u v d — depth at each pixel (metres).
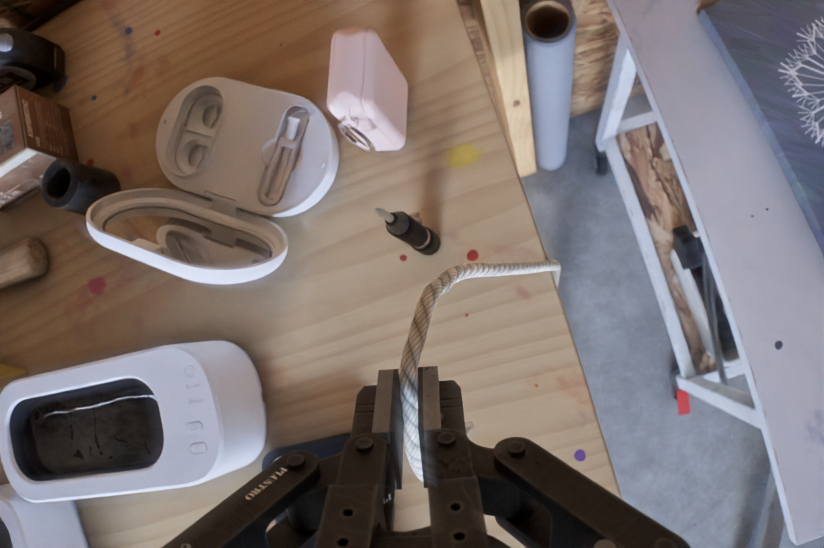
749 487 1.157
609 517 0.134
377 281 0.409
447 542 0.125
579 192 1.273
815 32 0.458
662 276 1.056
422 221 0.406
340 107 0.327
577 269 1.262
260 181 0.408
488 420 0.388
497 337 0.391
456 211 0.402
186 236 0.391
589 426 0.375
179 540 0.135
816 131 0.453
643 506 1.197
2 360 0.470
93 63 0.473
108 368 0.374
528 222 0.393
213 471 0.355
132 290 0.447
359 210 0.415
